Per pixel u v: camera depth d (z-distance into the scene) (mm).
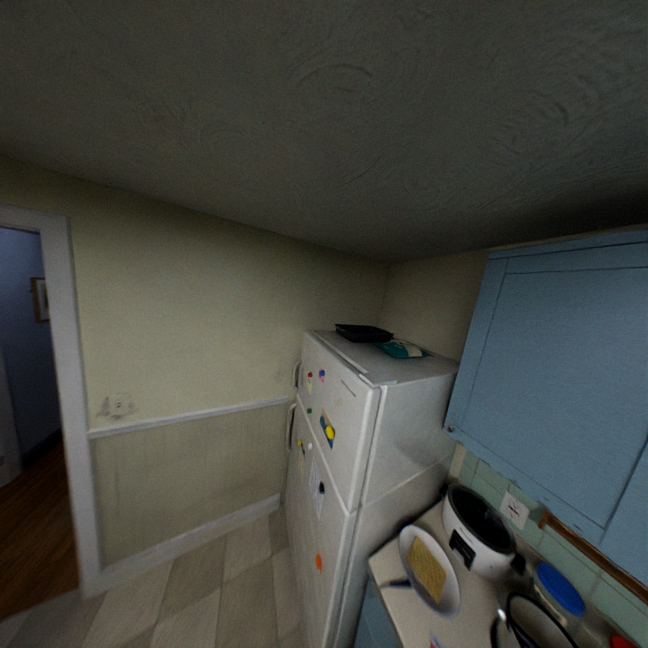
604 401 378
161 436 916
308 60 235
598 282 392
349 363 654
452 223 625
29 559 989
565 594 491
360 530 586
